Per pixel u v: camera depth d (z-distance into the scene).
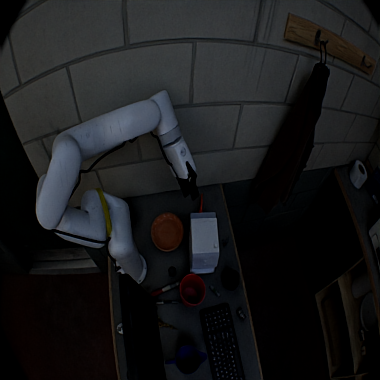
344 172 1.356
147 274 0.920
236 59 0.690
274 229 1.894
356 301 1.266
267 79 0.769
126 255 0.680
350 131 1.101
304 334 1.601
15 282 1.513
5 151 0.752
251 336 0.816
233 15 0.567
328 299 1.592
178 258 0.969
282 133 0.894
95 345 1.448
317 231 1.647
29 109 0.579
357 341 1.091
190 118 0.842
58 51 0.492
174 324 0.827
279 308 1.734
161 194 1.119
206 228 0.817
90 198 0.626
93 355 1.399
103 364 1.379
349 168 1.387
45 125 0.659
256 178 1.245
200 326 0.831
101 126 0.520
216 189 1.159
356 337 1.111
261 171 1.096
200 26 0.582
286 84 0.797
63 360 1.300
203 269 0.877
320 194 1.582
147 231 1.017
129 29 0.535
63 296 1.595
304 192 1.527
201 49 0.642
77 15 0.441
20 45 0.398
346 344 1.343
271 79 0.771
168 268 0.943
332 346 1.376
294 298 1.778
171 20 0.549
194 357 0.759
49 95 0.584
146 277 0.913
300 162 0.959
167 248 0.975
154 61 0.638
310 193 1.570
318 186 1.521
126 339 0.443
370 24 0.538
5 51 0.372
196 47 0.634
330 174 1.435
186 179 0.720
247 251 1.991
